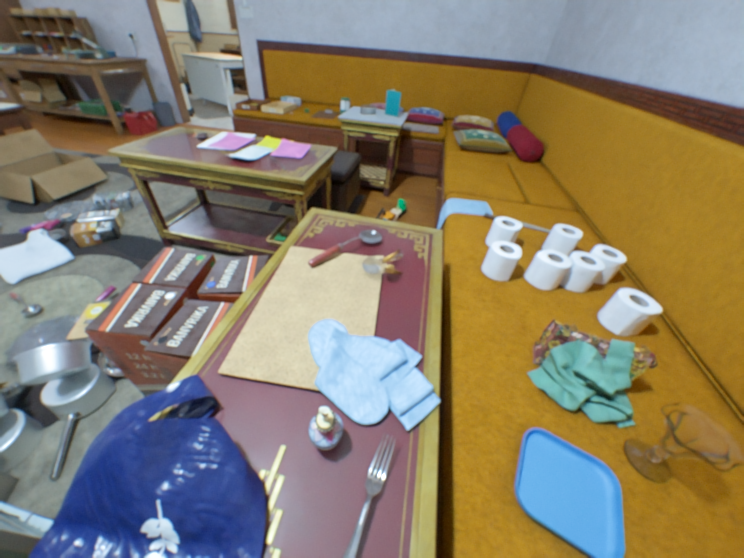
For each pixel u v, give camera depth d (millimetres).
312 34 3021
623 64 1522
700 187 866
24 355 858
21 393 1028
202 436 378
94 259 1632
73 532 339
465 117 2738
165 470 353
